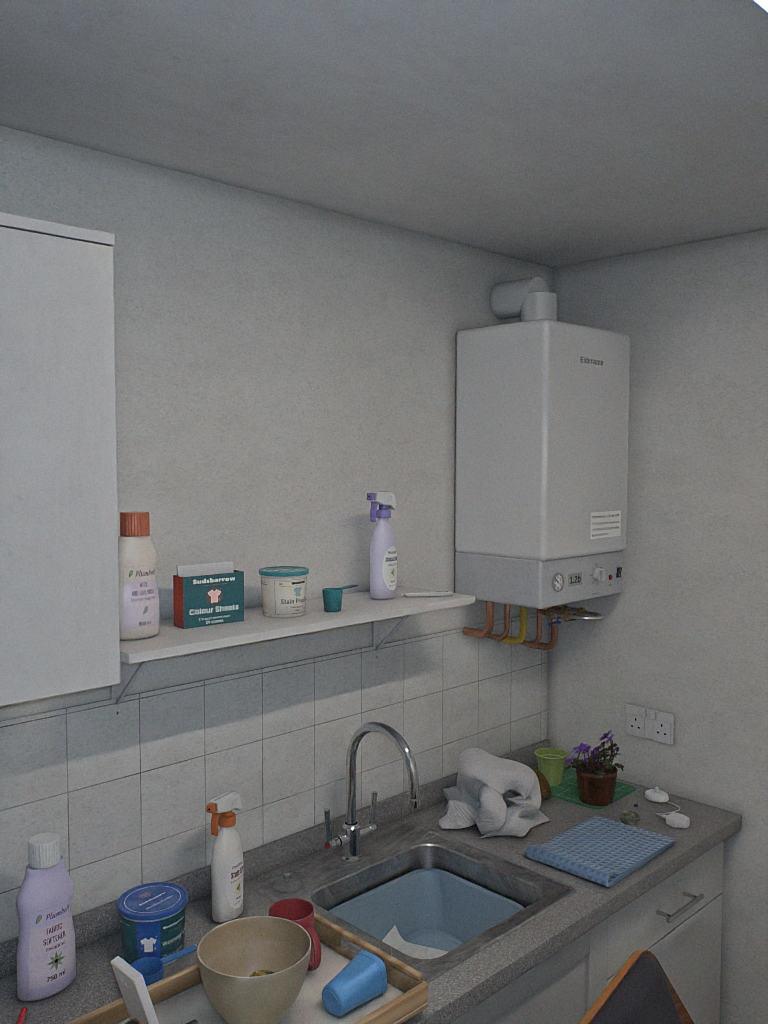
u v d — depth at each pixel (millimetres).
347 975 1453
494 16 1155
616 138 1594
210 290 1847
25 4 1126
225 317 1876
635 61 1285
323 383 2072
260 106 1452
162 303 1771
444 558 2395
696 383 2372
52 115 1492
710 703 2379
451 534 2411
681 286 2391
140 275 1735
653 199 1970
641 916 2030
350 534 2152
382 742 2249
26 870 1519
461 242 2366
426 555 2344
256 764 1974
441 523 2381
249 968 1494
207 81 1356
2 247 1246
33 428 1287
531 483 2218
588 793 2373
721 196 1946
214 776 1897
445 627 2410
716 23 1172
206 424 1854
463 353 2360
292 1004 1405
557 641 2723
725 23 1172
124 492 1731
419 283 2282
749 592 2292
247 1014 1353
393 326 2224
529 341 2206
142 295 1740
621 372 2415
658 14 1149
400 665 2283
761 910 2302
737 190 1903
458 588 2410
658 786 2499
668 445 2436
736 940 2354
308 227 2021
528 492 2226
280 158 1704
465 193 1927
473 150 1658
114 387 1372
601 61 1285
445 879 2078
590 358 2306
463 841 2155
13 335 1261
